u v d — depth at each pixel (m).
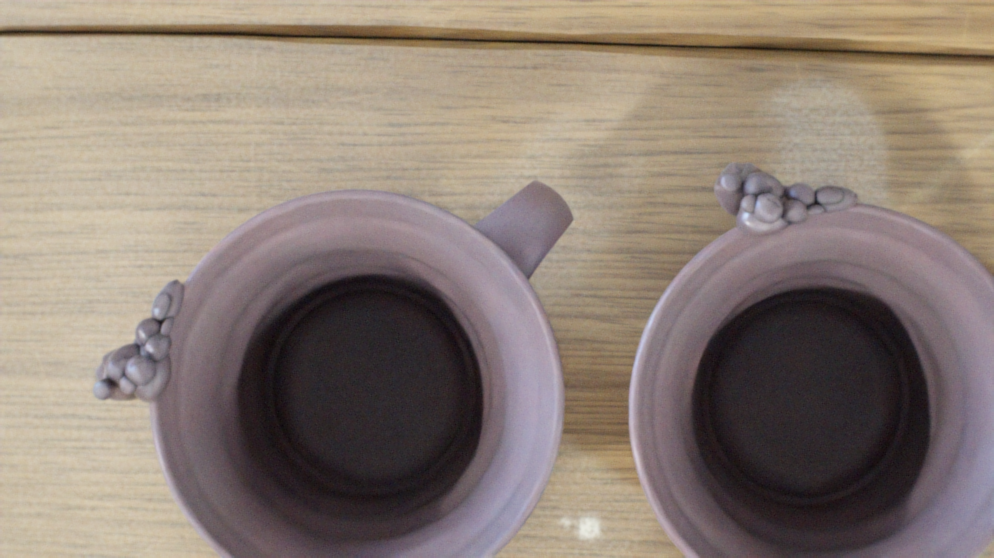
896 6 0.769
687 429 0.717
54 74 0.769
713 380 0.760
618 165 0.769
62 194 0.769
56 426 0.769
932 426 0.733
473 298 0.704
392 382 0.764
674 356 0.695
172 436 0.687
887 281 0.715
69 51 0.769
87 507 0.769
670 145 0.769
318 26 0.770
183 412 0.692
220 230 0.769
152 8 0.769
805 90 0.769
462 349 0.755
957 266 0.687
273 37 0.771
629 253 0.769
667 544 0.769
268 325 0.736
